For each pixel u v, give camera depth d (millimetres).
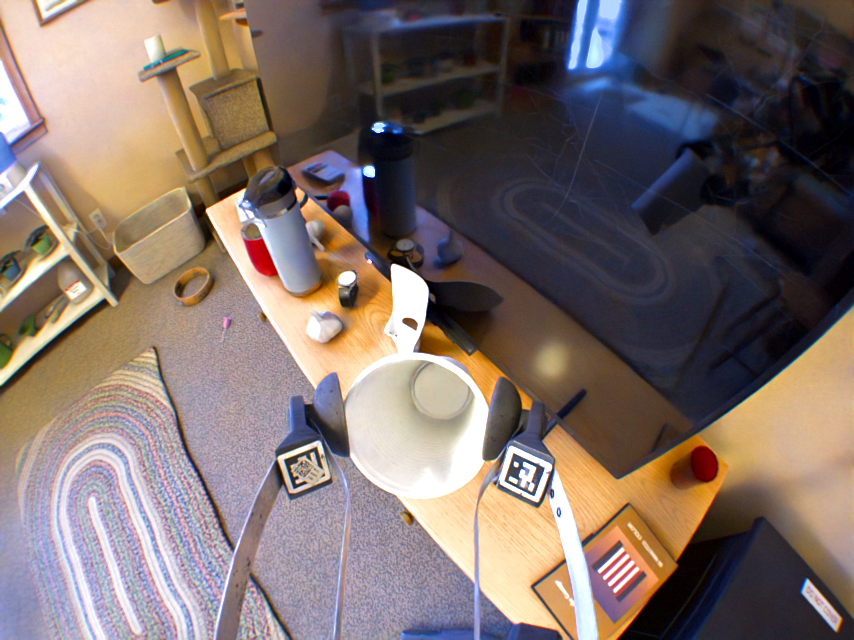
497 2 198
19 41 558
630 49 157
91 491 907
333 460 130
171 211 1645
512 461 130
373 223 593
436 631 732
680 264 216
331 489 999
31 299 1262
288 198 531
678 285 226
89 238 1366
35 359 1252
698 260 202
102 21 800
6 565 635
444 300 544
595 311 312
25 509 795
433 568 865
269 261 689
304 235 605
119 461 991
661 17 129
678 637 333
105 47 894
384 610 793
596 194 245
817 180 110
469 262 435
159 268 1502
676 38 131
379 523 942
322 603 798
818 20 62
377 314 671
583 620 71
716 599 322
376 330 649
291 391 1191
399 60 315
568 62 195
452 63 270
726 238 177
